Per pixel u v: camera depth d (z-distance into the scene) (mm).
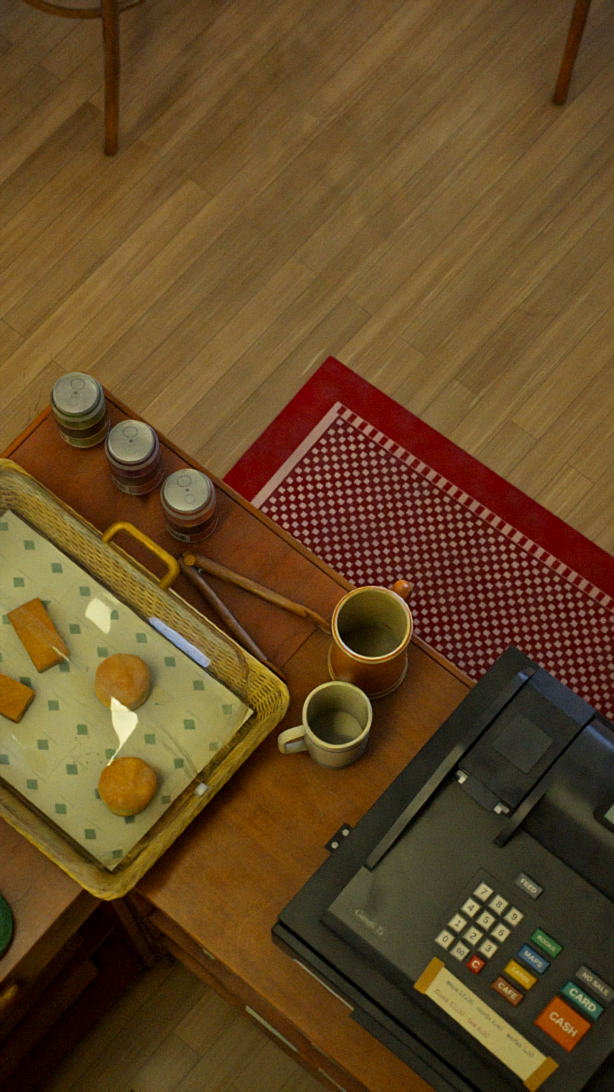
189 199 3727
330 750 2288
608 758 2162
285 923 2220
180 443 3564
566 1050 2134
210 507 2397
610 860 2140
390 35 3843
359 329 3637
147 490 2488
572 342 3627
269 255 3688
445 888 2184
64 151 3761
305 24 3852
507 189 3732
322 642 2444
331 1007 2299
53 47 3837
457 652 3427
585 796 2146
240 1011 2942
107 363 3616
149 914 2724
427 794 2171
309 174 3743
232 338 3632
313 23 3853
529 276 3672
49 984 2838
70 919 2424
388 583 3469
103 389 2557
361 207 3720
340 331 3636
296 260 3684
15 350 3625
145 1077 3201
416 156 3755
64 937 2470
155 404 3589
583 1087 2161
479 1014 2152
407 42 3838
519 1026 2146
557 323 3640
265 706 2379
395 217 3713
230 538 2489
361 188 3733
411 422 3571
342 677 2382
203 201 3725
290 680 2428
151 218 3714
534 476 3541
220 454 3557
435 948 2171
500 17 3856
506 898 2174
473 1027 2150
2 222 3712
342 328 3638
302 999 2302
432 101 3795
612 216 3712
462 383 3601
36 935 2327
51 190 3734
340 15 3858
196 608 2459
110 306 3654
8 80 3813
